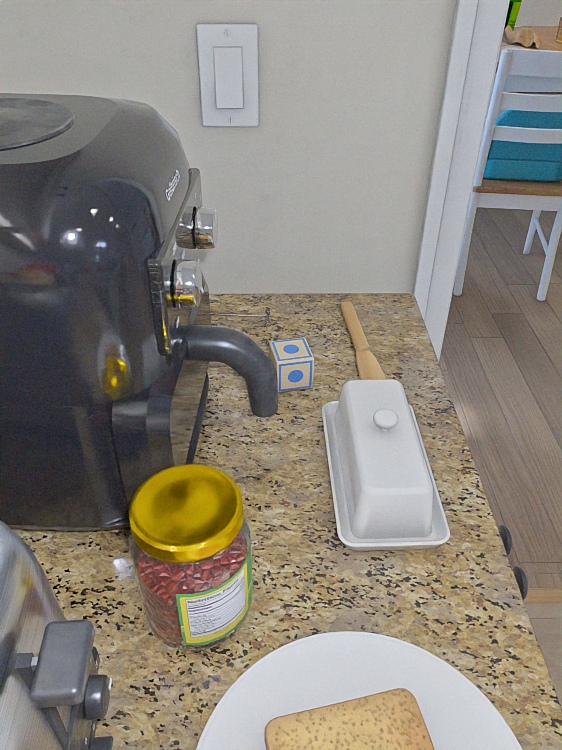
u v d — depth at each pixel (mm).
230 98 776
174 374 513
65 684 283
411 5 729
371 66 767
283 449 636
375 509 526
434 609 498
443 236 894
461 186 851
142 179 434
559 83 2741
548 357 2321
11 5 721
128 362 445
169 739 422
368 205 874
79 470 490
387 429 571
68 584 513
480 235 3107
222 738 409
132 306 425
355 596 507
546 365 2282
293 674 444
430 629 485
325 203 871
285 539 549
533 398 2136
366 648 457
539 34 3148
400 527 537
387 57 762
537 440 1977
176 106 790
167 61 759
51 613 343
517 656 469
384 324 815
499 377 2224
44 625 329
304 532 556
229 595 440
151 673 456
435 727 421
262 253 914
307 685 440
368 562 532
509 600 505
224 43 744
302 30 742
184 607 429
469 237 2534
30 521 527
